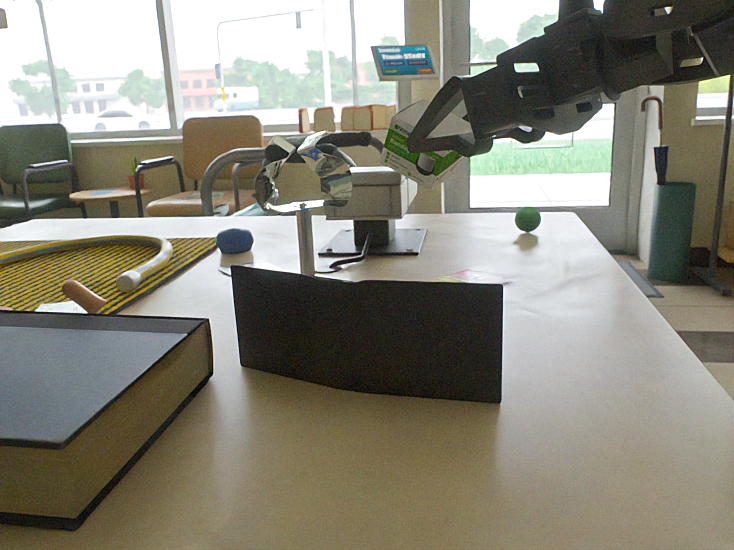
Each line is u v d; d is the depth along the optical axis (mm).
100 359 347
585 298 551
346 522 273
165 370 361
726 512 268
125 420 319
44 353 356
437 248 756
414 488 294
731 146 3106
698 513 268
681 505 274
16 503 283
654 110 3244
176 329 391
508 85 375
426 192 3414
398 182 689
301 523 273
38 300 604
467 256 712
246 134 3323
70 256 782
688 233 3020
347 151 3425
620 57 386
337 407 375
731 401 361
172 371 370
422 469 309
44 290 637
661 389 379
